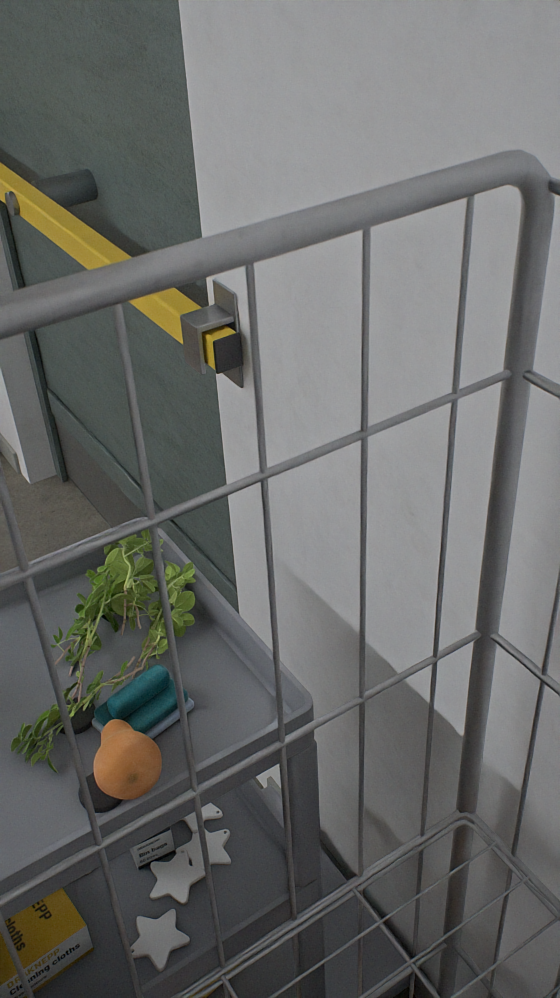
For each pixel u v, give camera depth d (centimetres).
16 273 254.5
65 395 263.8
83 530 276.7
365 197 60.9
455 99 82.5
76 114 183.2
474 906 137.7
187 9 114.5
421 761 135.0
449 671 119.1
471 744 106.4
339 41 92.8
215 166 122.6
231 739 107.9
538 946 125.8
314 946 133.5
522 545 97.2
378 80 90.1
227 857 132.4
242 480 67.7
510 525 88.0
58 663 118.5
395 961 157.1
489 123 80.2
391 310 101.5
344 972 156.1
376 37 88.2
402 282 98.1
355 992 153.5
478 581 106.3
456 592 111.0
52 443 288.7
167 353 188.6
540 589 97.4
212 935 124.4
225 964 101.2
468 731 105.5
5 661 119.2
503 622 105.1
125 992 119.2
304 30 96.9
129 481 238.1
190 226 159.2
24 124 210.3
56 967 120.1
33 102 200.5
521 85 75.9
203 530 208.6
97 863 96.6
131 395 58.7
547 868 116.5
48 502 288.2
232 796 140.9
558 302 80.9
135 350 203.4
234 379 140.1
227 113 115.4
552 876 116.2
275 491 143.5
